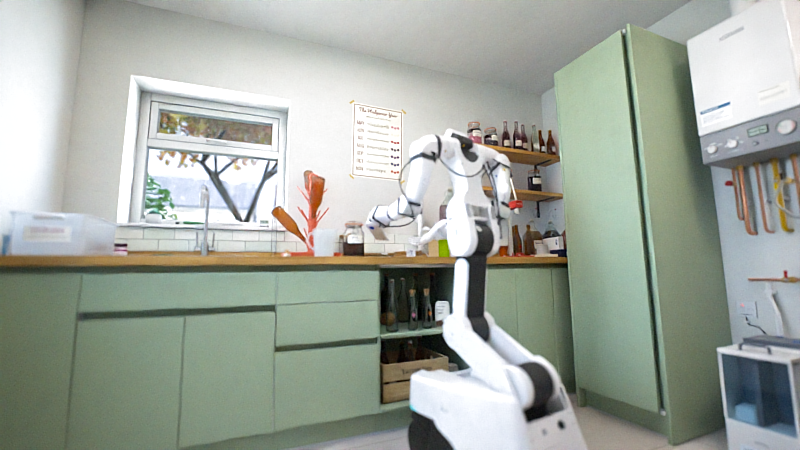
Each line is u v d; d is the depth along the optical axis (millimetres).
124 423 1371
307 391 1646
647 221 1811
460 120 2914
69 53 1852
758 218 1816
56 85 1749
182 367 1469
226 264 1564
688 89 2032
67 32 1822
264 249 2203
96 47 1992
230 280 1580
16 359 1272
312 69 2476
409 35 2447
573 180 2198
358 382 1742
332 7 2173
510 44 2558
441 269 2415
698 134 2013
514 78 3019
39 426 1273
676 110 1956
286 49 2421
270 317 1625
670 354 1683
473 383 1413
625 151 1886
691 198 1907
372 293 1826
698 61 1836
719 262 1937
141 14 2102
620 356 1869
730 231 1926
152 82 2133
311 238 2014
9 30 1402
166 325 1466
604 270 1977
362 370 1757
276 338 1624
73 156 1891
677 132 1933
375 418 1807
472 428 1272
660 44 1977
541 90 3228
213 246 2033
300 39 2469
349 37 2458
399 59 2726
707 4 2059
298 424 1614
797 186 1628
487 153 1773
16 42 1446
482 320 1609
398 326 2099
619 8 2205
